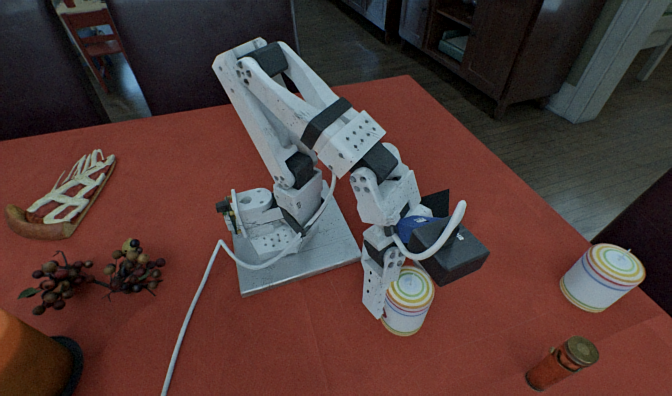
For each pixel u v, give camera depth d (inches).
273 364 13.22
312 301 15.15
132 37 27.96
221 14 28.88
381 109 27.51
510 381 12.55
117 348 13.84
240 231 15.83
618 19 63.82
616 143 71.71
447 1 90.90
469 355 13.27
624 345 13.39
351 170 10.88
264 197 15.48
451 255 8.94
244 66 10.16
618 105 83.19
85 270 16.70
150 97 30.70
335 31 129.20
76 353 12.80
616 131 74.98
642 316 14.22
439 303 14.91
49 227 17.65
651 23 62.71
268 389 12.57
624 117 79.11
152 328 14.42
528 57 68.08
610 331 13.81
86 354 13.69
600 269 12.87
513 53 68.29
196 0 27.93
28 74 27.81
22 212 19.03
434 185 20.60
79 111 30.43
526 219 18.37
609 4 65.18
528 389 12.34
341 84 95.77
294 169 13.05
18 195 20.94
